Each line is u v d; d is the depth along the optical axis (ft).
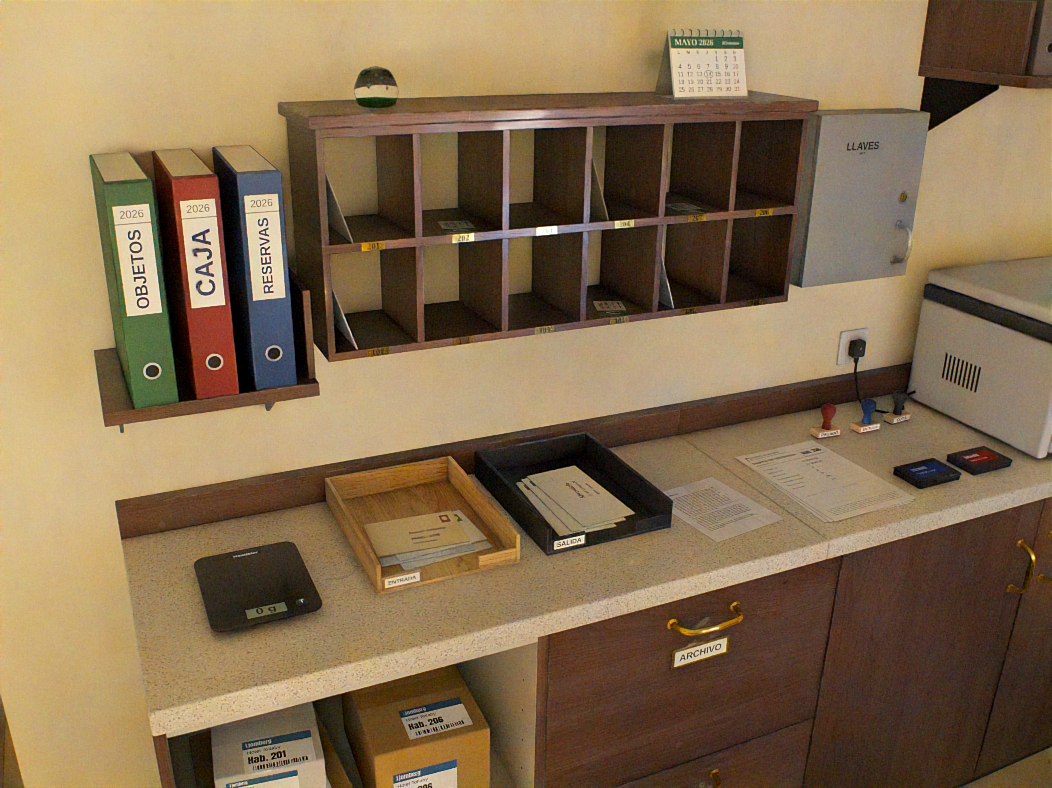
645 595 5.221
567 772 5.526
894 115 6.646
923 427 7.243
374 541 5.531
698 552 5.560
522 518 5.753
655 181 5.635
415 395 6.192
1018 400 6.773
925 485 6.316
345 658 4.619
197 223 4.343
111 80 4.841
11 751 8.037
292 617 4.917
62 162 4.879
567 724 5.387
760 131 6.227
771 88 6.494
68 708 5.944
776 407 7.382
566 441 6.587
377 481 6.089
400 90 5.472
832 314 7.440
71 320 5.166
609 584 5.244
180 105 5.019
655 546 5.615
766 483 6.366
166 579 5.211
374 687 5.680
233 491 5.783
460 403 6.349
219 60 5.021
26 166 4.816
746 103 5.595
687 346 6.962
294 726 5.261
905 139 6.762
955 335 7.203
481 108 4.999
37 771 6.003
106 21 4.738
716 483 6.351
